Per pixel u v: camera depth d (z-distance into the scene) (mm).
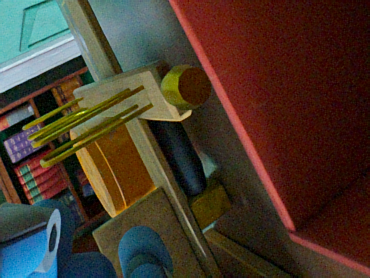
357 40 93
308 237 74
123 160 301
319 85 87
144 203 226
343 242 68
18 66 1965
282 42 87
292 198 78
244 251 241
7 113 2141
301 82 86
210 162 240
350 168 84
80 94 299
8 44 790
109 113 236
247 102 80
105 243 214
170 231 227
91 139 147
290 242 193
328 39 91
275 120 81
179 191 221
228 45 82
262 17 87
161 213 227
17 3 515
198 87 127
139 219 223
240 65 82
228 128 201
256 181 198
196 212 227
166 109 146
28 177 1889
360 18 96
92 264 150
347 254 65
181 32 204
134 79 166
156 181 240
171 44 220
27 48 935
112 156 301
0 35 664
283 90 84
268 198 194
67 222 154
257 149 78
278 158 79
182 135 235
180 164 231
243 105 80
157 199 229
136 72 162
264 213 204
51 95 2235
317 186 81
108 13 296
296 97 84
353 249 65
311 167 81
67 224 153
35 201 1872
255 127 80
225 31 83
